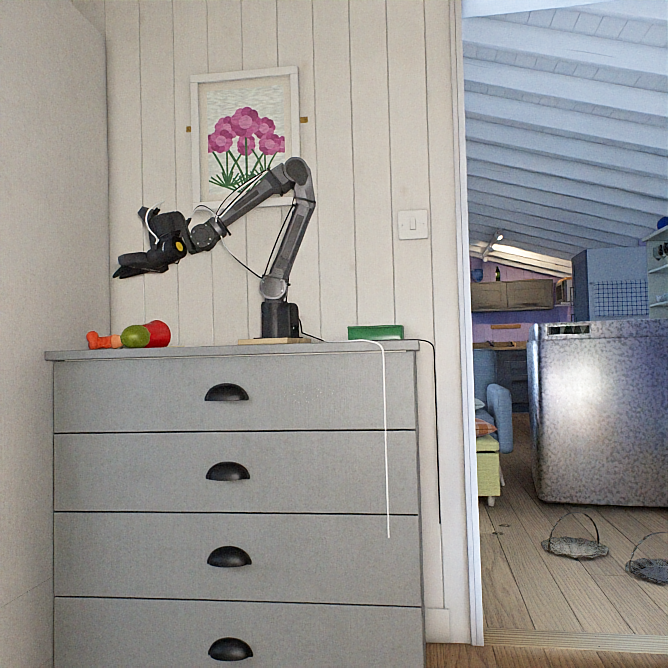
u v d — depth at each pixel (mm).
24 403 1453
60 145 1634
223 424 1352
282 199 1782
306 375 1328
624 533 2655
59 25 1652
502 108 3648
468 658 1600
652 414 2976
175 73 1867
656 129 3517
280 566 1321
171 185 1856
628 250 5453
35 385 1495
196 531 1352
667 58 2758
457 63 1730
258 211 1813
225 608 1336
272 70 1801
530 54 2872
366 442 1304
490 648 1651
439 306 1725
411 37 1764
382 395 1302
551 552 2424
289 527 1322
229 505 1343
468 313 1700
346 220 1773
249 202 1418
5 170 1415
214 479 1324
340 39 1795
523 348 7954
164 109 1868
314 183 1791
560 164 4366
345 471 1308
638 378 2992
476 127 4064
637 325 3030
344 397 1314
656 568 2223
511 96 3605
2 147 1408
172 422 1369
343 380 1316
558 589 2047
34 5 1548
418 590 1277
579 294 5754
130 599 1369
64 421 1407
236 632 1330
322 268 1779
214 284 1825
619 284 5392
